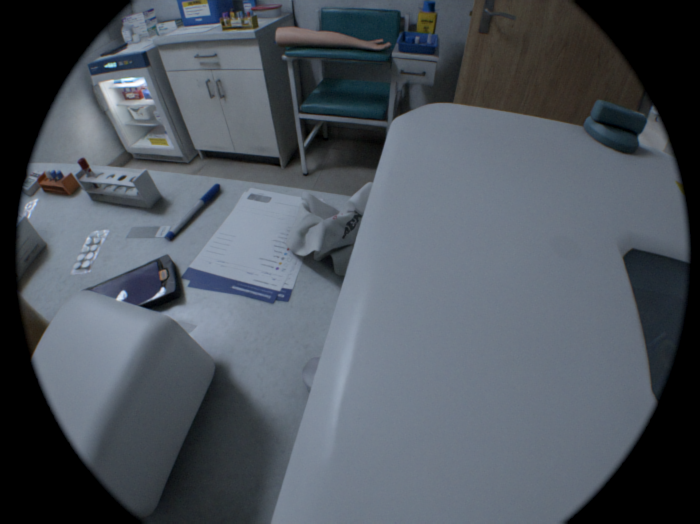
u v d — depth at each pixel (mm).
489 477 69
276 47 1641
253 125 1852
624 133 173
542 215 130
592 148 174
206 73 1634
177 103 1893
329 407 86
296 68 1968
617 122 174
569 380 83
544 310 99
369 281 111
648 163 168
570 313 97
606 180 150
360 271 120
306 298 384
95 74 1640
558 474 67
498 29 1162
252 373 322
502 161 158
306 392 309
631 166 163
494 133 180
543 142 175
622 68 1089
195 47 1520
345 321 107
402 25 1674
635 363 84
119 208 504
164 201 513
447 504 65
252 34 1400
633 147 171
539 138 179
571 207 133
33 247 422
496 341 93
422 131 181
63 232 467
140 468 197
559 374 84
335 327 109
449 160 159
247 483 253
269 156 2094
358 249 133
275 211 491
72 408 171
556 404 79
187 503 238
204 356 278
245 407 298
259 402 302
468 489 67
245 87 1662
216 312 370
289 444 277
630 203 137
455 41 1673
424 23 1437
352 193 1913
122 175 486
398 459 73
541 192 141
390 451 74
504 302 102
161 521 223
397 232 125
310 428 86
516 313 99
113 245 445
